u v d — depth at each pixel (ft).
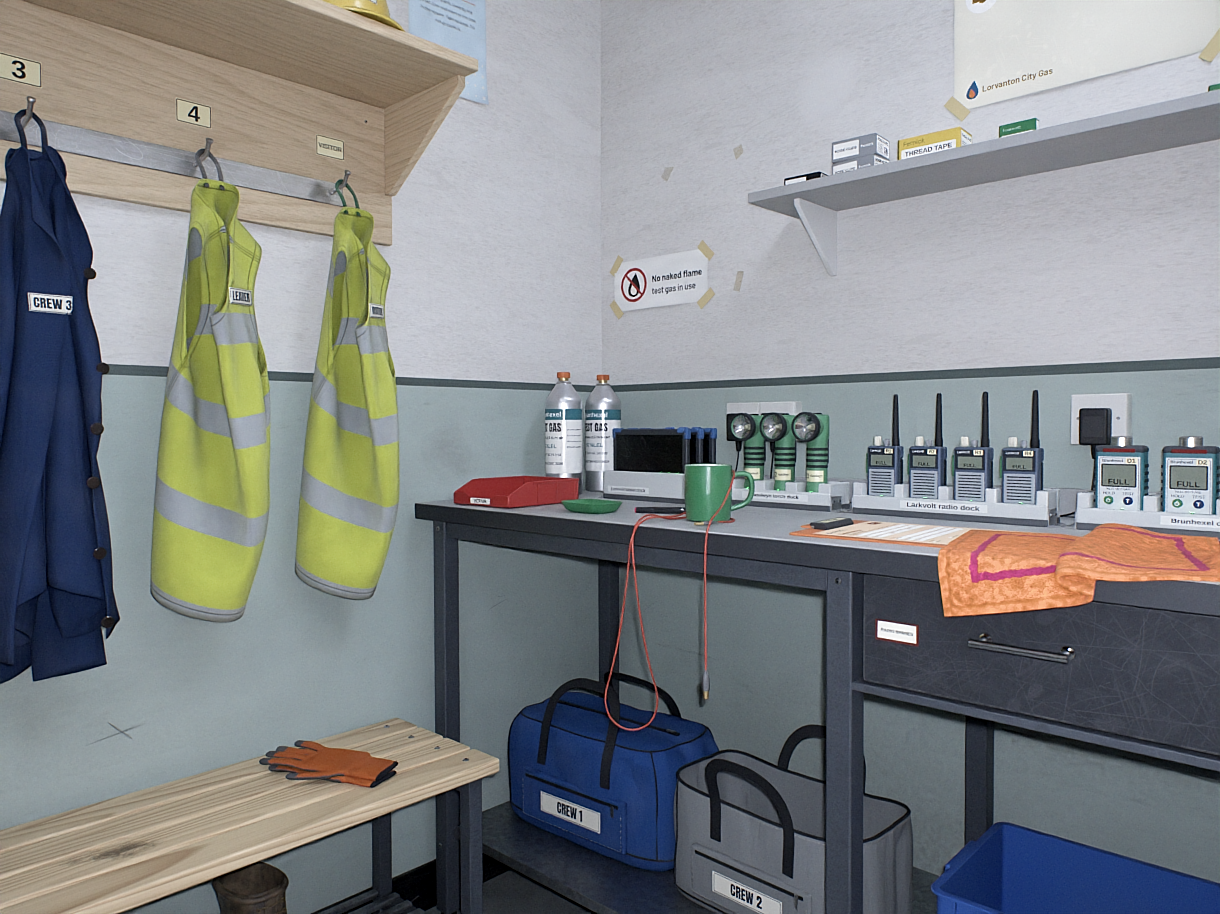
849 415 5.988
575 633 7.403
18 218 4.175
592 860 5.712
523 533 5.529
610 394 7.044
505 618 6.840
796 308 6.255
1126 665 3.211
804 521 4.831
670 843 5.519
